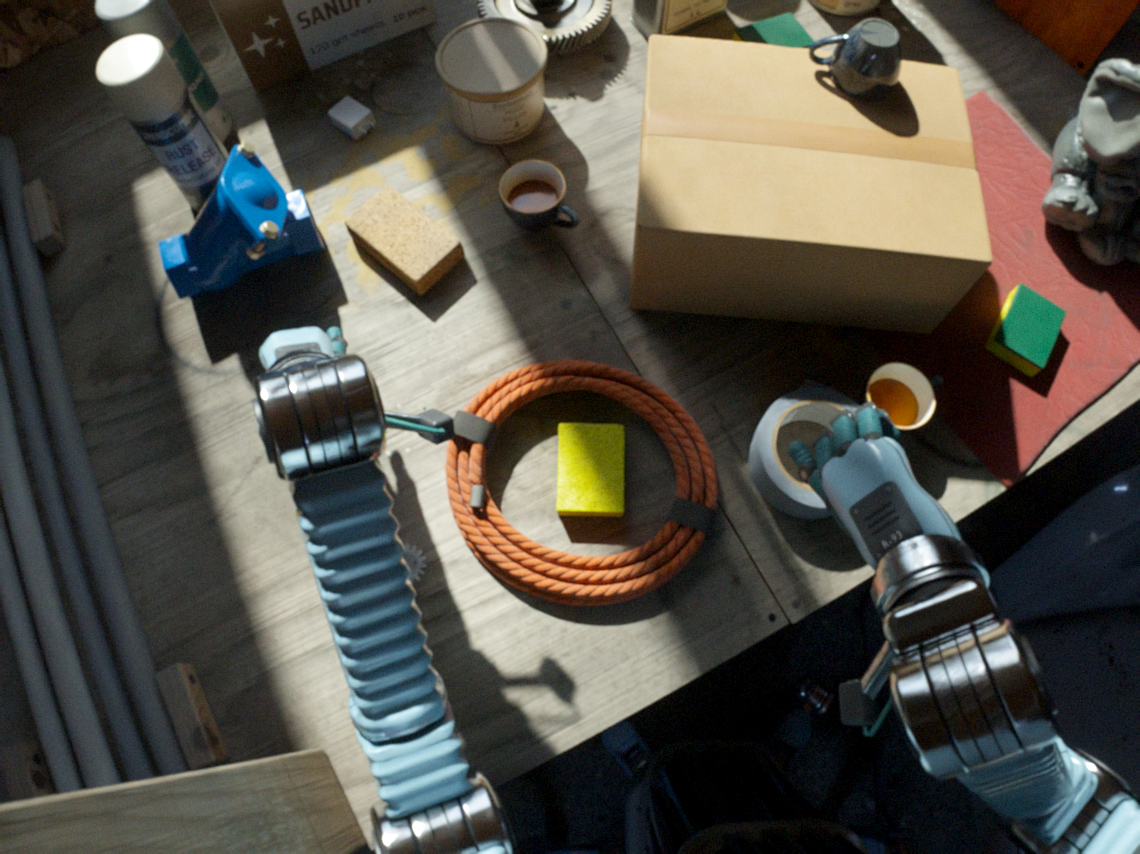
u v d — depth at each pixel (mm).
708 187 629
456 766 506
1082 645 1222
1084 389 727
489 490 688
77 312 746
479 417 674
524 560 644
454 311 748
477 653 641
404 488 688
